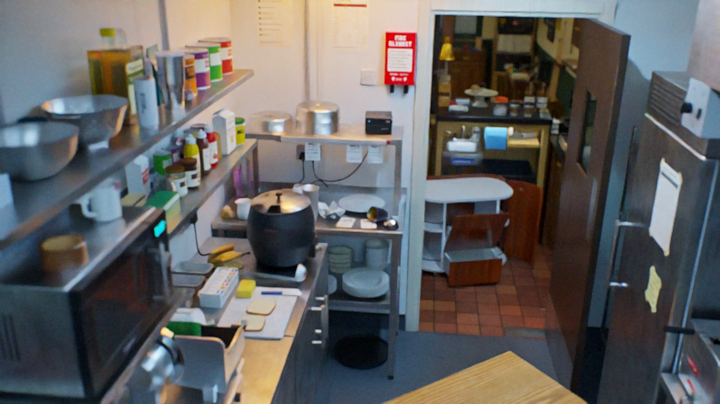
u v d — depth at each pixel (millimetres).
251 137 3657
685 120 2069
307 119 3620
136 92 2105
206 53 2763
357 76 3856
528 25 10025
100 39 2329
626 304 2926
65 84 2119
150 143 2061
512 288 4968
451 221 5438
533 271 5235
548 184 5520
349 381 3879
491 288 4964
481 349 4207
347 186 4078
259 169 4121
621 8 3580
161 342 2167
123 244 1643
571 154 3827
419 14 3686
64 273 1490
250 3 3776
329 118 3628
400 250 4128
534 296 4858
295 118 3983
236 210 3799
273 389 2350
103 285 1525
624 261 2985
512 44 10155
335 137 3607
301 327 2828
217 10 3581
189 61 2585
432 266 5113
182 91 2410
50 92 2037
